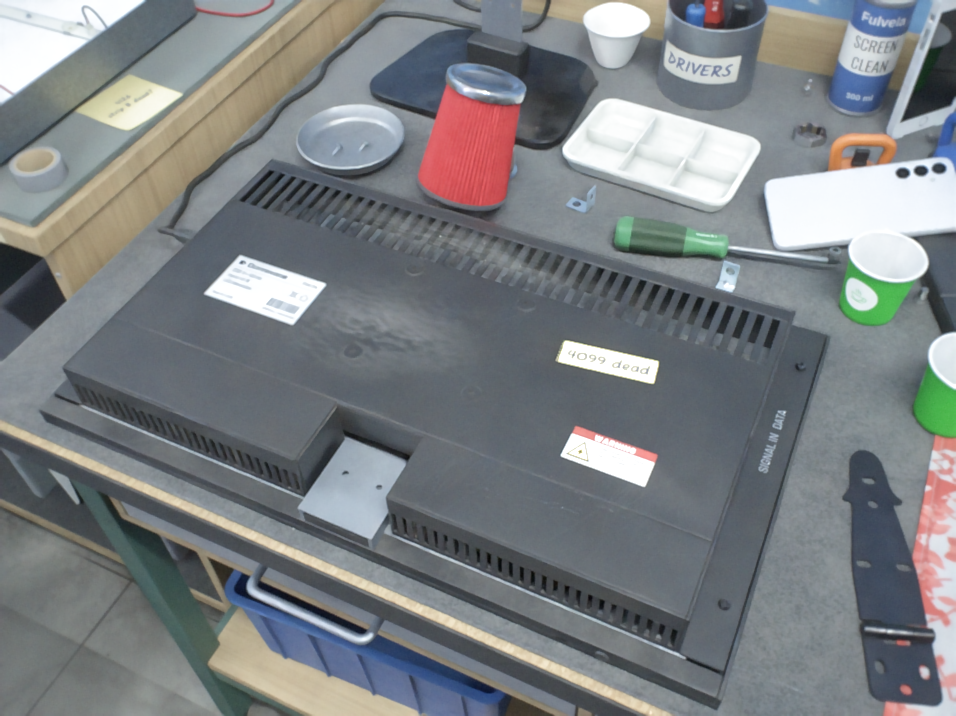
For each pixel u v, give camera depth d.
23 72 0.968
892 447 0.712
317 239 0.787
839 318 0.802
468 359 0.693
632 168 0.942
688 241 0.837
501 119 0.816
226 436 0.656
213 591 1.421
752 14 1.004
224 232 0.796
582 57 1.087
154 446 0.707
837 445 0.714
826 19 1.019
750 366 0.683
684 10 1.024
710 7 0.994
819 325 0.797
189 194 0.929
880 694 0.583
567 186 0.930
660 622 0.569
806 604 0.628
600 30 1.074
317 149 0.968
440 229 0.829
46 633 1.479
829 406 0.739
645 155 0.949
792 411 0.711
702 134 0.951
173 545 1.419
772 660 0.603
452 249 0.777
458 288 0.744
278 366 0.693
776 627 0.618
